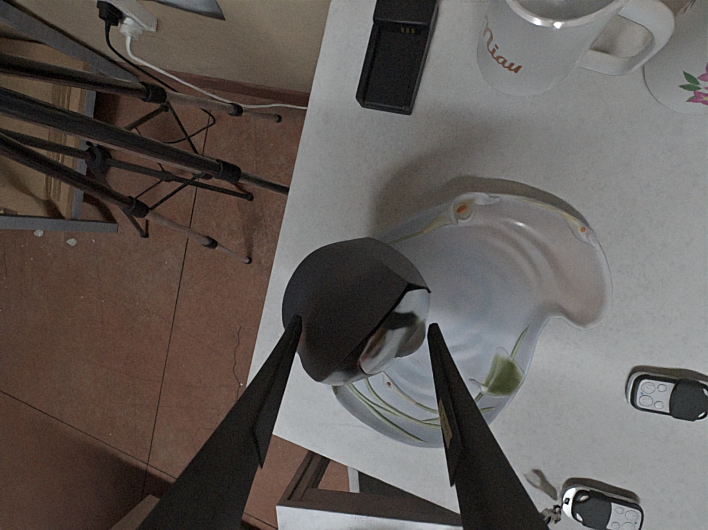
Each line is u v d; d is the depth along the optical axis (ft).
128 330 4.478
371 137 1.026
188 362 4.272
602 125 0.872
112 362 4.598
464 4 0.930
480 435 0.335
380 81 0.961
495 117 0.934
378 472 1.113
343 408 1.057
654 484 0.911
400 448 1.087
